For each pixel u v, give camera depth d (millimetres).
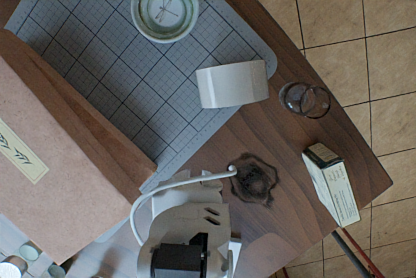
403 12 986
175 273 145
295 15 1001
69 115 316
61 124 290
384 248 1345
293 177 411
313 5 987
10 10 340
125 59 357
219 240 174
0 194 318
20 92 277
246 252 457
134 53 355
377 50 1033
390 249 1347
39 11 337
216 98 286
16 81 273
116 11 337
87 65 360
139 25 323
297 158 401
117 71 362
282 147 396
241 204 427
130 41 350
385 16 992
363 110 1113
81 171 305
